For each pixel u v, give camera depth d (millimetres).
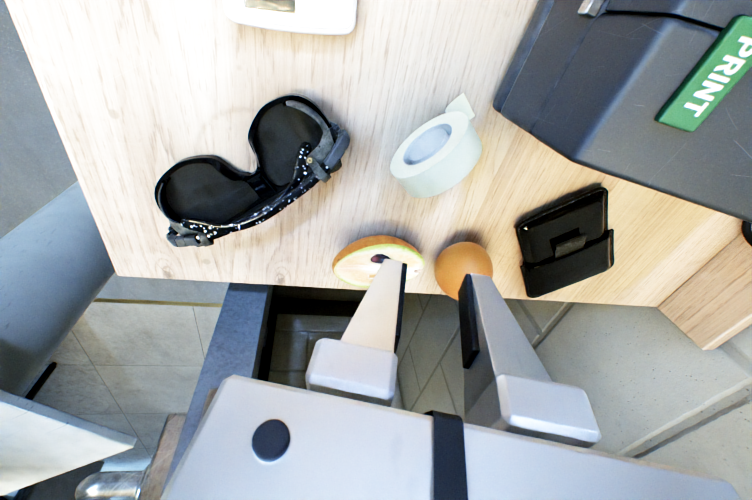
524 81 174
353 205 250
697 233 307
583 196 254
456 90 203
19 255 466
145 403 2089
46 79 179
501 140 228
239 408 56
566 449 54
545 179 252
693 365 356
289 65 186
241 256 271
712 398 338
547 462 52
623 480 51
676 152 126
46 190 1123
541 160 241
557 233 270
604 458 53
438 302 1015
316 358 73
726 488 51
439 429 54
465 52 190
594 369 473
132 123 197
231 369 290
